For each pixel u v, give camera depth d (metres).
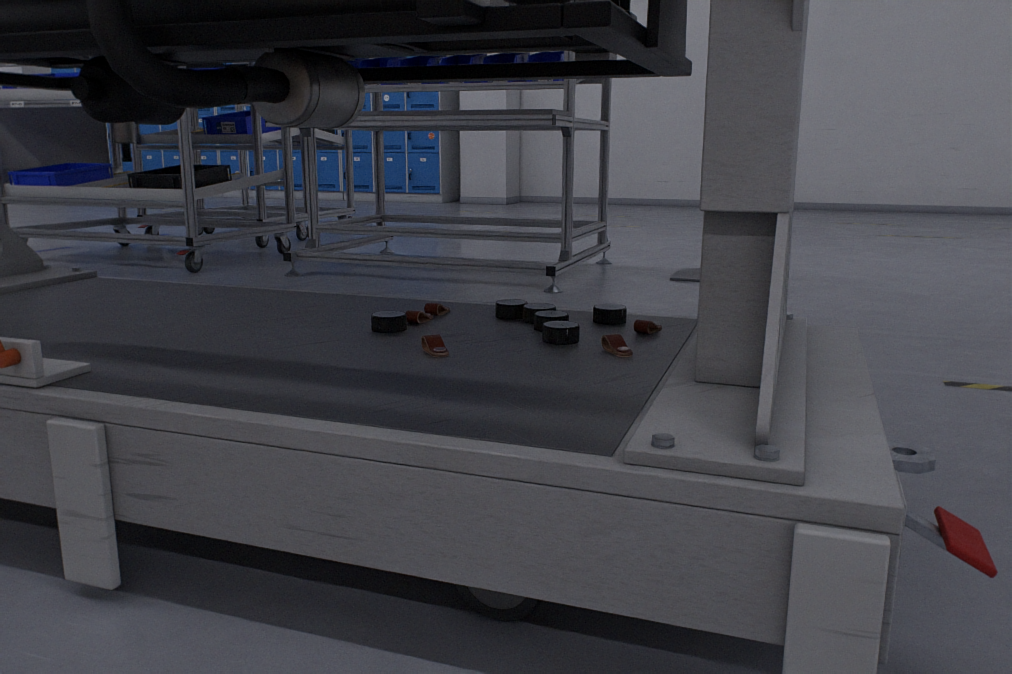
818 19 7.724
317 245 3.970
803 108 7.918
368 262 3.690
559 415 0.978
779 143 0.934
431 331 1.422
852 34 7.655
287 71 1.203
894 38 7.549
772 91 0.926
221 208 5.746
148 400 1.036
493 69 1.446
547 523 0.859
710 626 0.821
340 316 1.545
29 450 1.093
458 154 9.152
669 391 1.027
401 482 0.909
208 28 0.979
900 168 7.744
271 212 5.317
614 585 0.847
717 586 0.810
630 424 0.947
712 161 0.962
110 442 1.041
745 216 1.005
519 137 8.882
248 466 0.975
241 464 0.978
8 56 1.126
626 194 8.644
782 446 0.839
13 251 1.932
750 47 0.924
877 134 7.752
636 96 8.412
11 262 1.929
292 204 4.530
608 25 0.828
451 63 3.734
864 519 0.751
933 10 7.404
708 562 0.809
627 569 0.839
